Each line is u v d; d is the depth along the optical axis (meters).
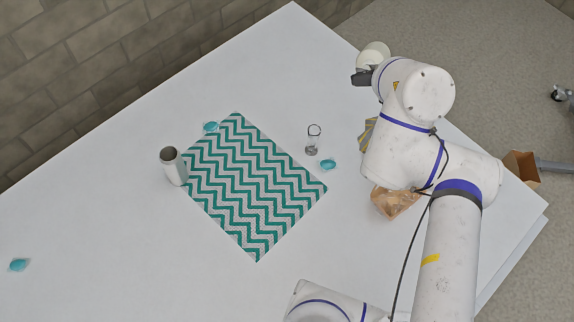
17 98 1.420
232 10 1.938
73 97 1.609
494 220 1.383
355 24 2.786
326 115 1.554
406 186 0.787
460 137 1.531
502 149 2.372
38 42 1.337
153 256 1.290
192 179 1.413
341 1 2.588
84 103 1.673
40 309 1.198
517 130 2.438
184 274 1.268
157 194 1.386
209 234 1.330
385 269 1.296
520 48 2.754
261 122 1.531
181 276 1.265
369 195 1.411
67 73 1.511
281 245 1.322
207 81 1.610
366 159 0.796
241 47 1.695
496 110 2.500
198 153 1.460
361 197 1.407
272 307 1.233
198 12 1.791
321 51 1.699
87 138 1.476
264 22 1.765
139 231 1.325
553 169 2.229
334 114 1.558
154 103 1.555
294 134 1.512
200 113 1.540
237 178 1.421
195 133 1.500
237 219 1.354
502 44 2.762
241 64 1.654
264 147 1.480
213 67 1.642
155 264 1.278
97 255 1.283
